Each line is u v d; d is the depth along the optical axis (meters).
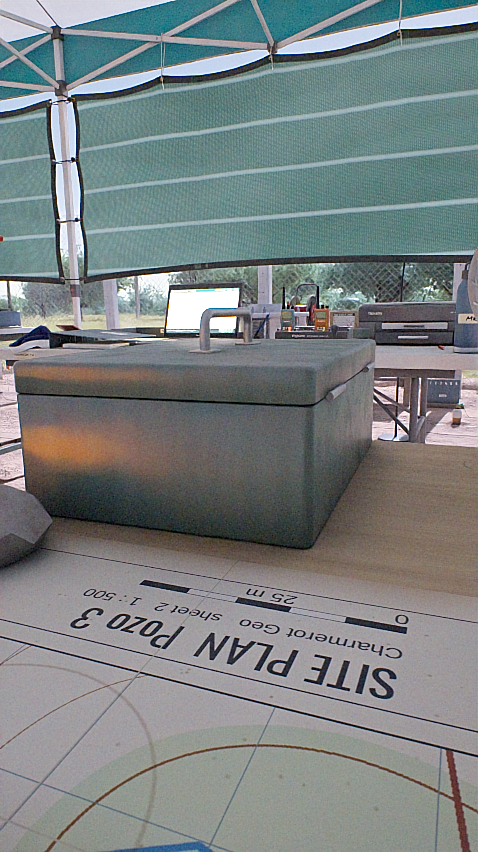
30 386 0.421
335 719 0.217
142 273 2.861
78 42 2.805
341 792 0.184
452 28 2.160
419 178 2.289
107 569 0.346
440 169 2.252
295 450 0.358
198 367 0.371
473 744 0.203
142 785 0.189
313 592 0.315
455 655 0.255
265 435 0.363
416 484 0.505
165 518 0.402
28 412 0.427
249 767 0.195
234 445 0.372
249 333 0.572
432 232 2.314
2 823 0.175
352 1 2.309
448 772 0.191
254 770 0.194
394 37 2.232
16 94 2.998
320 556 0.362
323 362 0.378
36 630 0.281
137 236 2.824
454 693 0.230
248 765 0.196
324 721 0.216
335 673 0.245
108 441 0.407
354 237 2.425
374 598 0.307
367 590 0.316
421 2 2.219
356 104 2.328
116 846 0.167
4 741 0.209
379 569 0.343
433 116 2.227
